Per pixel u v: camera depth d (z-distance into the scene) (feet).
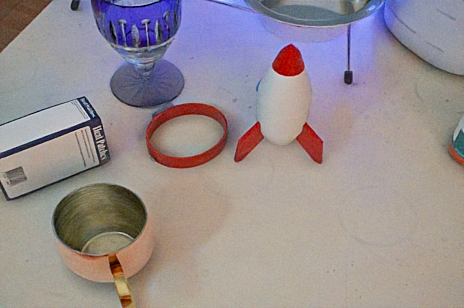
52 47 3.064
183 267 2.497
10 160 2.434
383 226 2.596
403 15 2.951
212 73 2.993
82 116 2.480
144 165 2.733
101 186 2.346
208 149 2.777
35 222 2.590
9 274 2.475
